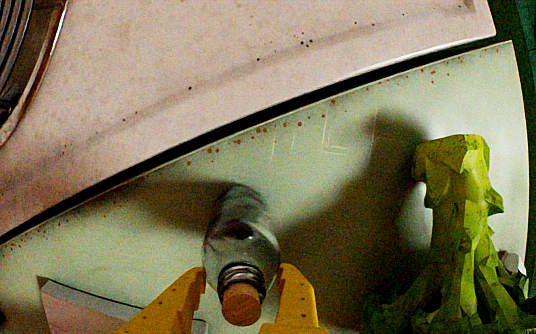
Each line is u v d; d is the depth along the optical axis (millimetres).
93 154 172
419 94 196
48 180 171
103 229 195
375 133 199
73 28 159
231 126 265
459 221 149
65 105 169
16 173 173
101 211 192
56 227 191
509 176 220
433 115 200
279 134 193
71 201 244
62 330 190
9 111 174
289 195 202
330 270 216
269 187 200
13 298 200
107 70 168
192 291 113
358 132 198
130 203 193
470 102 201
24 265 195
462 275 134
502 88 202
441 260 164
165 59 171
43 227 190
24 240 190
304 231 208
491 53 194
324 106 192
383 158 203
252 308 103
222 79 174
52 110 168
